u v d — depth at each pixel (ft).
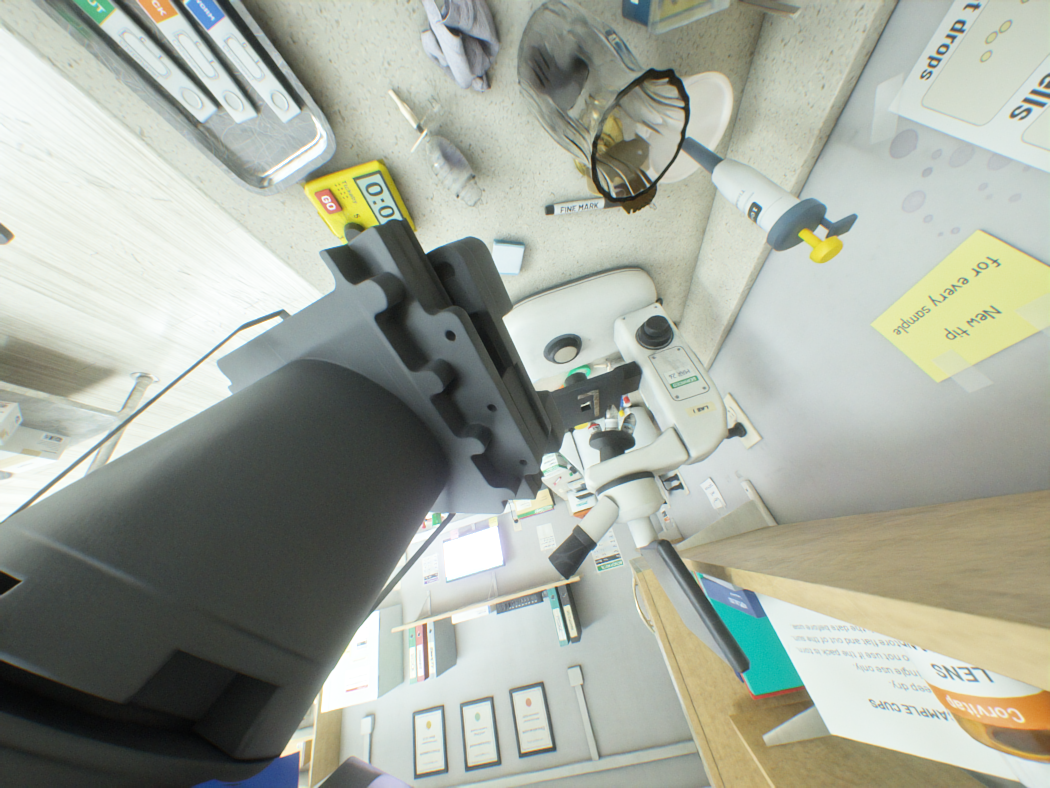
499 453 0.267
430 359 0.219
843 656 0.929
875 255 0.951
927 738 0.785
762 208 0.755
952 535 0.580
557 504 7.799
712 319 1.848
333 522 0.169
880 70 0.793
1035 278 0.665
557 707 6.030
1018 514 0.592
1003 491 0.850
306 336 0.217
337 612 0.167
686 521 4.509
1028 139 0.613
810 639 1.000
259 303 4.295
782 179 1.095
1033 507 0.610
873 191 0.898
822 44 0.842
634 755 5.377
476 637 6.992
